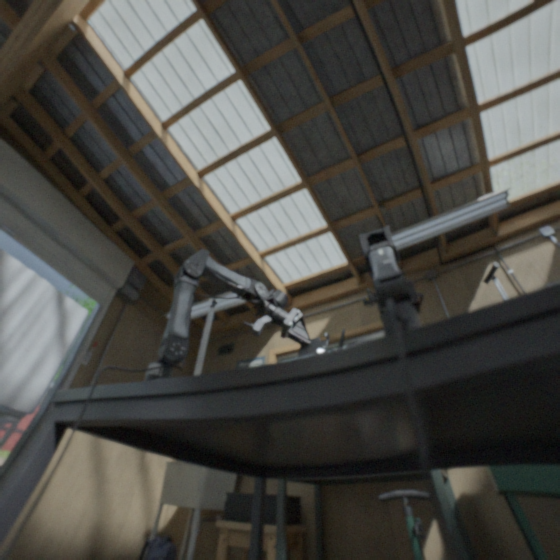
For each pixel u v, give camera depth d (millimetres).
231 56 2082
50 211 2568
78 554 1936
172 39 2104
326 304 3570
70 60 2248
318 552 1758
